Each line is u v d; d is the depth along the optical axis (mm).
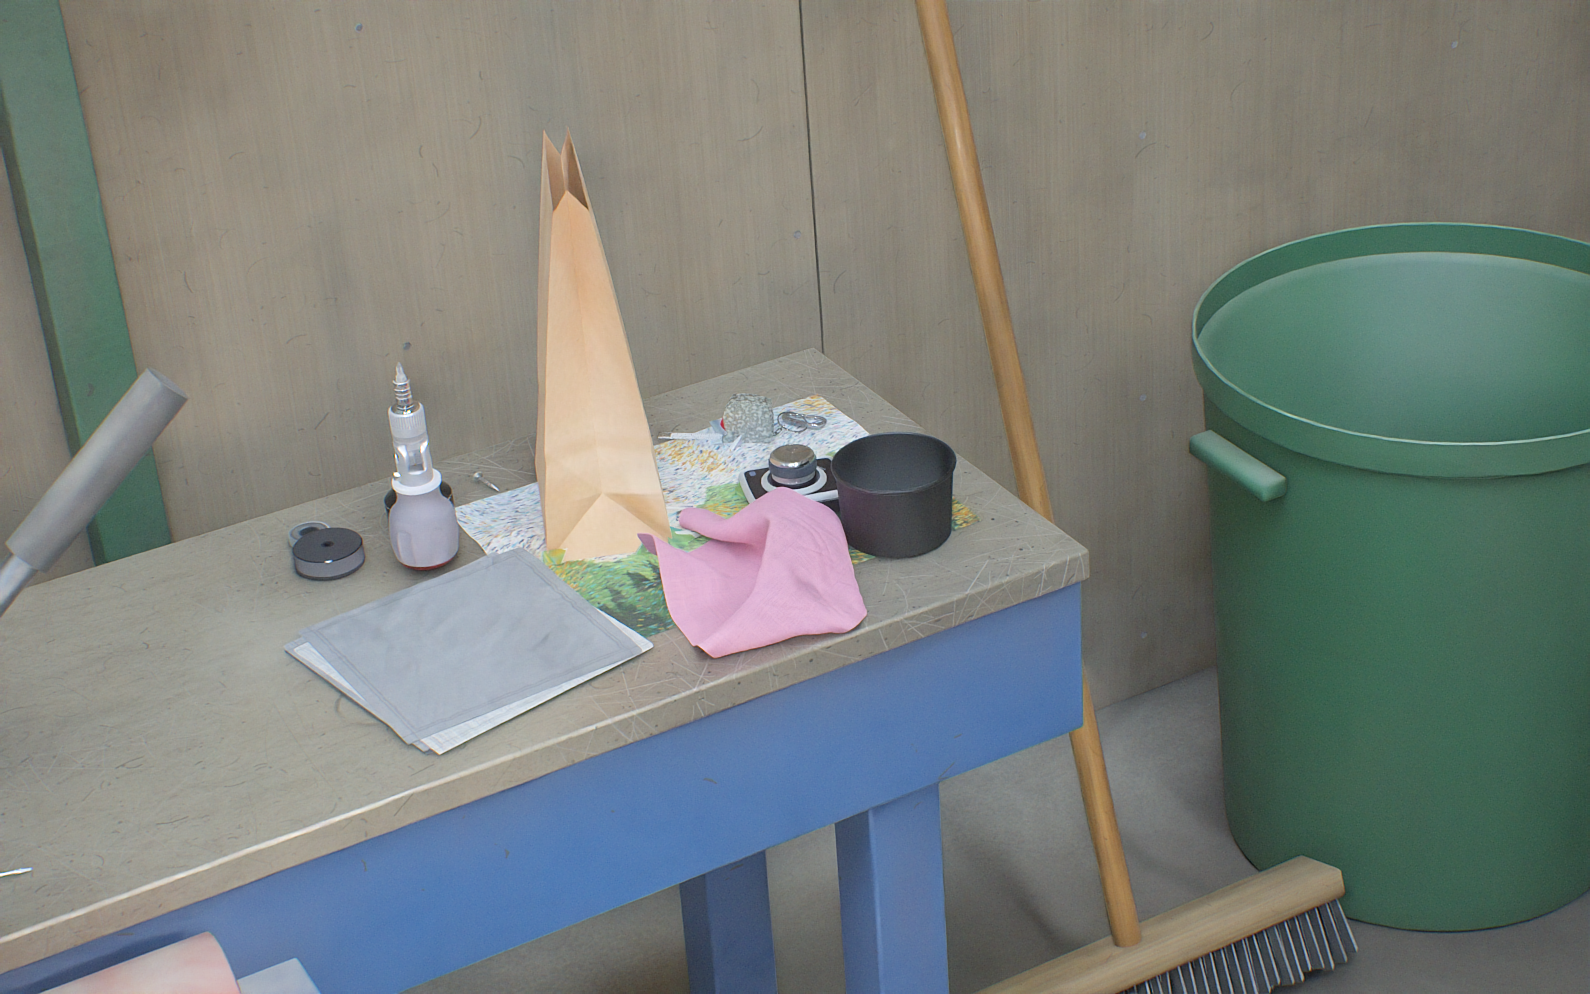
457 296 2559
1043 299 2904
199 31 2336
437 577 2007
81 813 1789
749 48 2604
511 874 1867
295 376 2511
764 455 2140
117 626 1985
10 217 2322
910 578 1974
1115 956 2646
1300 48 2936
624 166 2589
